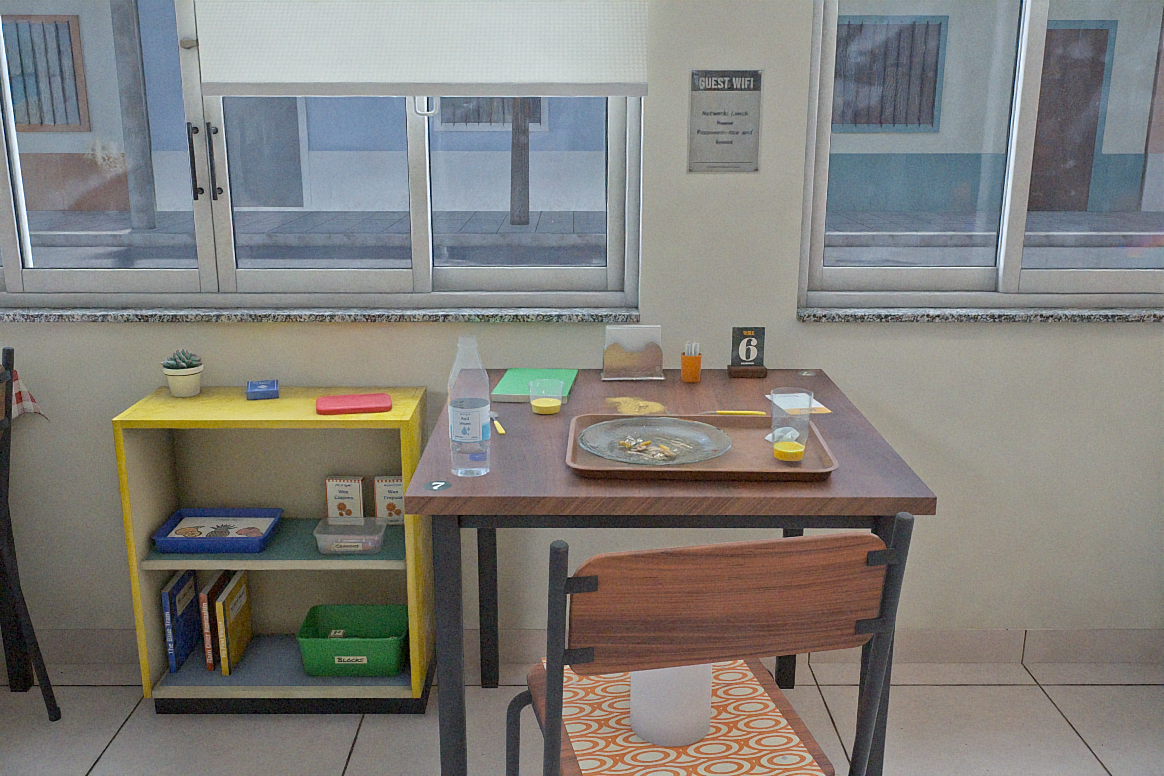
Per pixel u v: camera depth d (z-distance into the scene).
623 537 2.546
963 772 2.199
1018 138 2.355
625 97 2.363
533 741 2.304
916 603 2.592
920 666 2.611
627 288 2.432
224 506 2.504
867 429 1.946
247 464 2.477
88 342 2.420
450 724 1.755
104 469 2.498
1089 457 2.497
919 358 2.435
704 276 2.385
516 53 2.220
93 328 2.412
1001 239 2.446
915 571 2.570
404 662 2.440
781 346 2.427
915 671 2.588
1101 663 2.625
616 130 2.381
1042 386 2.452
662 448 1.777
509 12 2.199
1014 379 2.448
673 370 2.370
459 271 2.461
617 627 1.270
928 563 2.565
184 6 2.280
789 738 1.519
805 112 2.295
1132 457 2.497
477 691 2.499
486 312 2.386
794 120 2.299
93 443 2.482
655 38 2.255
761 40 2.256
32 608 2.589
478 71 2.229
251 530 2.376
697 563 1.255
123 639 2.602
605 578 1.237
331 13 2.199
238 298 2.436
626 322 2.412
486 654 2.488
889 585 1.328
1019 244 2.415
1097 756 2.253
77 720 2.381
